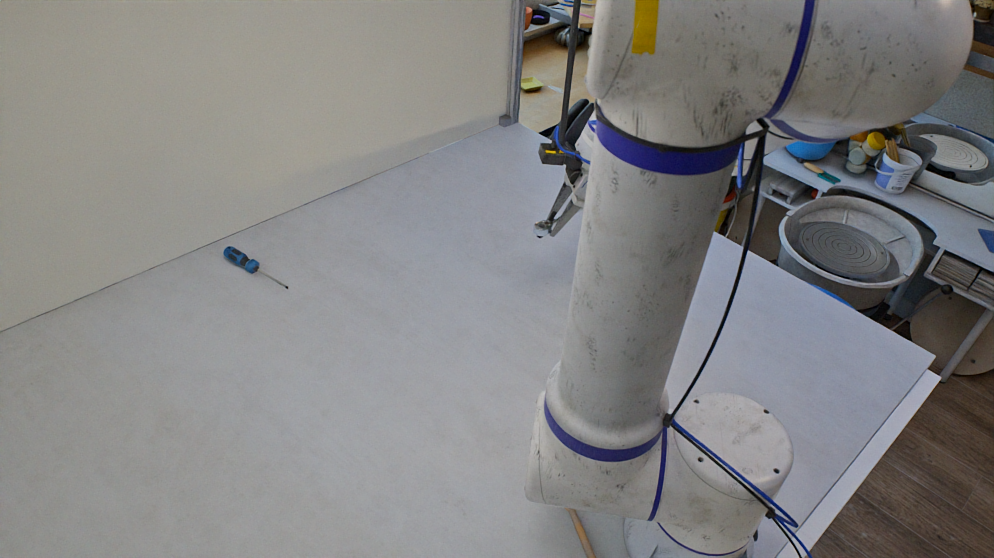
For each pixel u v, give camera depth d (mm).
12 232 1263
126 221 1409
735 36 481
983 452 2308
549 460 881
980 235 2326
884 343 1415
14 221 1255
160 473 1120
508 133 2020
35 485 1093
